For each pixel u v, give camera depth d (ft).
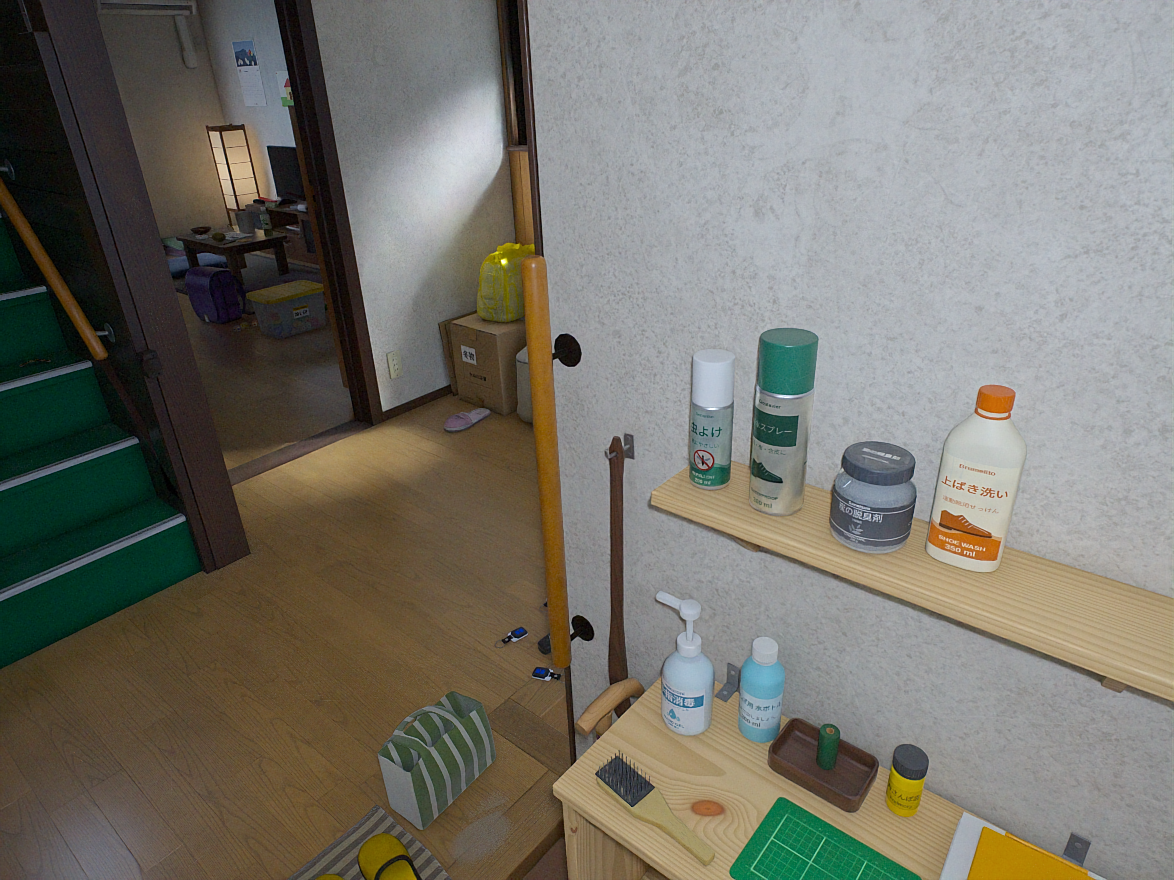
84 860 4.980
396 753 5.199
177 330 6.953
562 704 6.145
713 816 3.092
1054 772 2.798
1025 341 2.332
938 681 2.976
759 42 2.520
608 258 3.268
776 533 2.714
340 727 5.916
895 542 2.551
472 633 6.847
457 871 4.815
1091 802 2.747
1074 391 2.295
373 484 9.407
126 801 5.378
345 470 9.769
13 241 7.930
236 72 21.899
